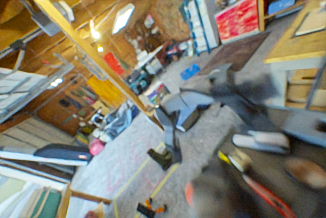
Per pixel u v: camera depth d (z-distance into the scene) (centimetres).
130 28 589.9
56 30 150.3
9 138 315.2
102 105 575.9
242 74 231.8
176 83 392.6
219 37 385.7
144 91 547.2
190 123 213.3
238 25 321.9
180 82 379.2
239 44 322.7
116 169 258.2
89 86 558.9
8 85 171.5
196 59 438.4
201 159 161.1
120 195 200.8
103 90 567.8
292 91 129.5
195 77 341.6
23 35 148.0
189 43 461.5
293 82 132.7
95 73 408.8
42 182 297.2
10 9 243.5
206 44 386.4
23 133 364.3
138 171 215.0
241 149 54.6
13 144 309.4
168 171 178.4
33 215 111.4
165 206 143.5
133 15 462.9
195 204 19.5
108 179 250.4
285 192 38.3
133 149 273.1
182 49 554.8
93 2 229.4
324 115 41.2
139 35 584.8
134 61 649.3
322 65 73.9
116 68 609.3
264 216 37.4
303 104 115.1
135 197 180.7
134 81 527.8
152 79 613.2
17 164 277.8
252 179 45.2
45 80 251.3
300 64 83.9
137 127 337.8
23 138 348.8
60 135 504.0
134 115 399.1
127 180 215.6
